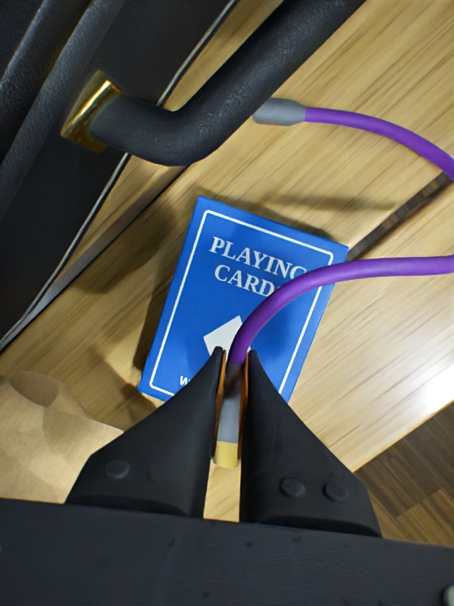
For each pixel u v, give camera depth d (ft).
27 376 0.537
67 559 0.186
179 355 0.617
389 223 3.341
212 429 0.350
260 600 0.176
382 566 0.196
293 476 0.270
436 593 0.187
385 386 0.641
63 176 0.500
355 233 0.616
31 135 0.405
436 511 3.615
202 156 0.467
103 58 0.428
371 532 0.244
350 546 0.204
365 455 0.661
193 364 0.615
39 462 0.512
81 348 0.708
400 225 0.611
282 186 0.622
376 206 0.607
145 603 0.171
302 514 0.243
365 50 0.581
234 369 0.454
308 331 0.583
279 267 0.577
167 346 0.617
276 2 0.589
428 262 0.411
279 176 0.621
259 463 0.288
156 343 0.619
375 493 3.672
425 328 0.621
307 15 0.411
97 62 0.425
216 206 0.578
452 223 0.595
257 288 0.585
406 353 0.630
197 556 0.192
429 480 3.586
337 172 0.608
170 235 0.658
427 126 0.582
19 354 0.727
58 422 0.512
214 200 0.580
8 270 0.525
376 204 0.606
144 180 0.651
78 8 0.356
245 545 0.199
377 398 0.646
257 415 0.344
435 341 0.621
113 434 0.567
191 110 0.441
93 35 0.390
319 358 0.650
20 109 0.373
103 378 0.710
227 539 0.202
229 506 0.709
